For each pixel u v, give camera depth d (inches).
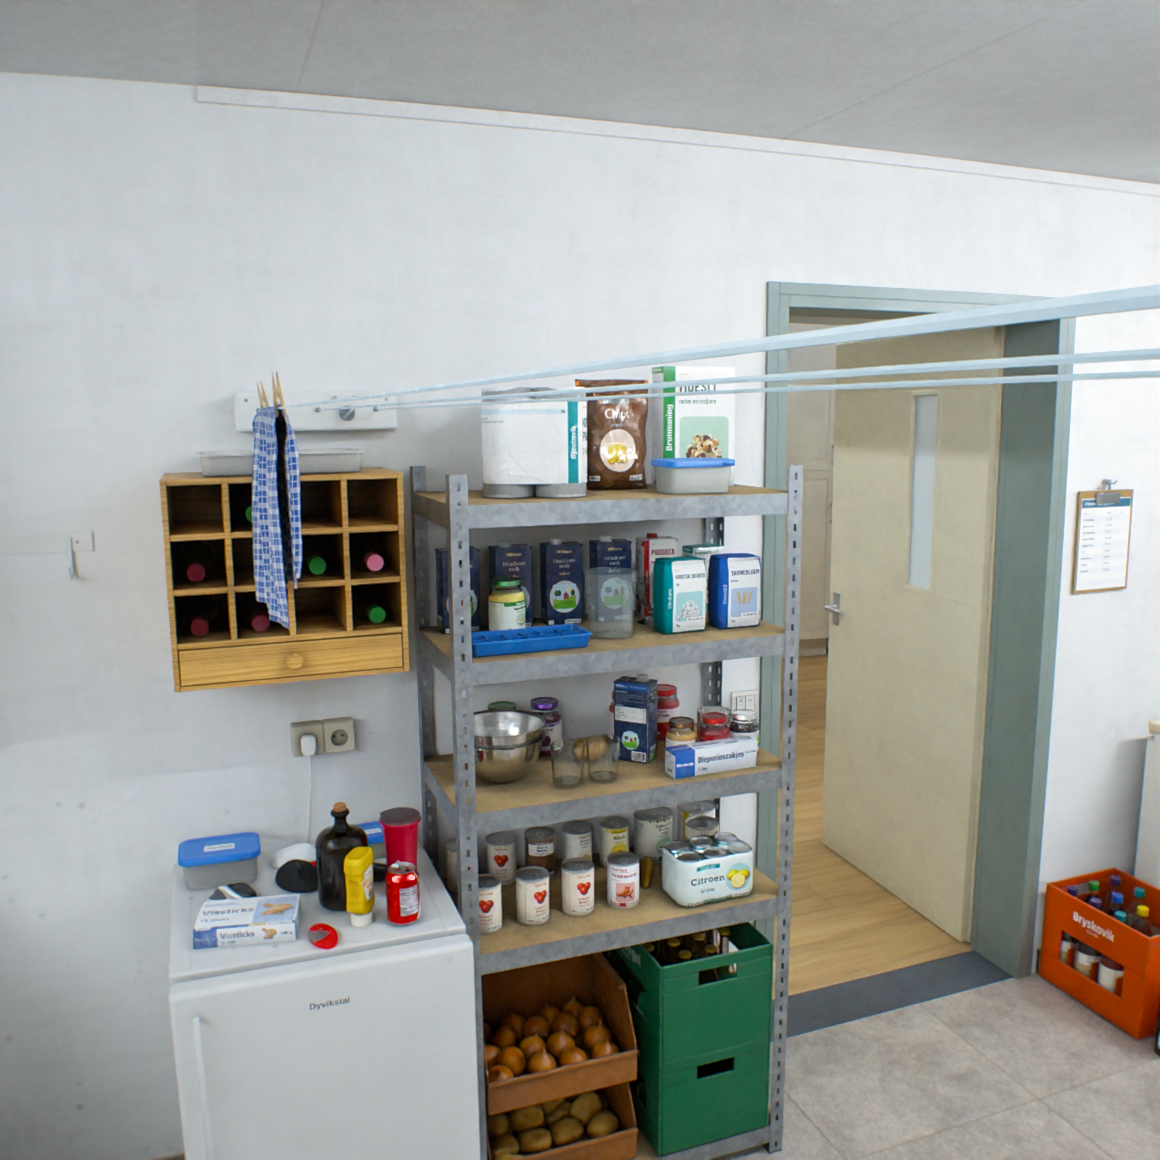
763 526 107.28
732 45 75.36
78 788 87.38
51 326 81.63
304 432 89.88
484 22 70.53
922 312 110.44
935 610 140.76
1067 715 126.88
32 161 79.40
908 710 147.90
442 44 74.70
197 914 80.06
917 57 77.64
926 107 90.64
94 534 85.02
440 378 93.42
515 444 84.32
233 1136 71.67
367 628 84.06
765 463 106.09
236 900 79.36
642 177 97.41
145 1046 92.49
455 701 81.38
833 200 104.97
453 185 91.31
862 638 158.20
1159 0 65.58
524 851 103.17
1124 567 126.08
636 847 103.85
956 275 111.64
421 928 77.97
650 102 89.50
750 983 95.26
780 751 221.04
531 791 88.22
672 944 98.85
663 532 103.53
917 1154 98.81
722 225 101.02
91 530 84.89
